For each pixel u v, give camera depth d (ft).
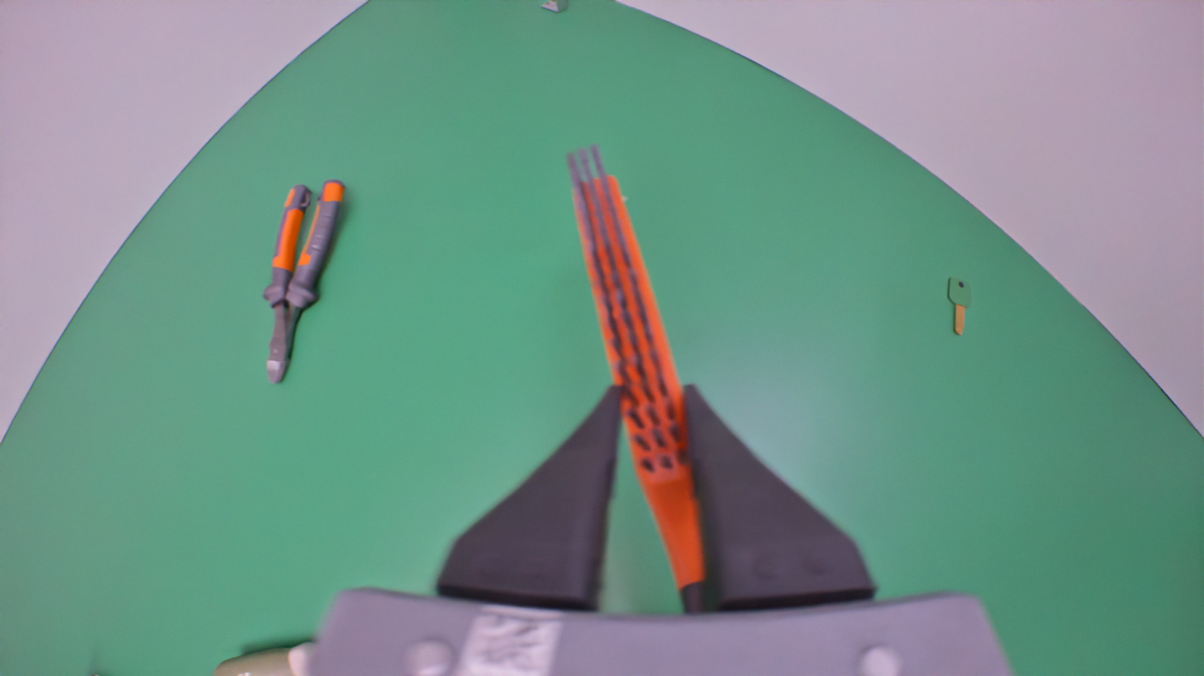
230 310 1.101
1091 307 0.874
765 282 0.982
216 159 1.326
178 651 0.819
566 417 0.934
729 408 0.912
